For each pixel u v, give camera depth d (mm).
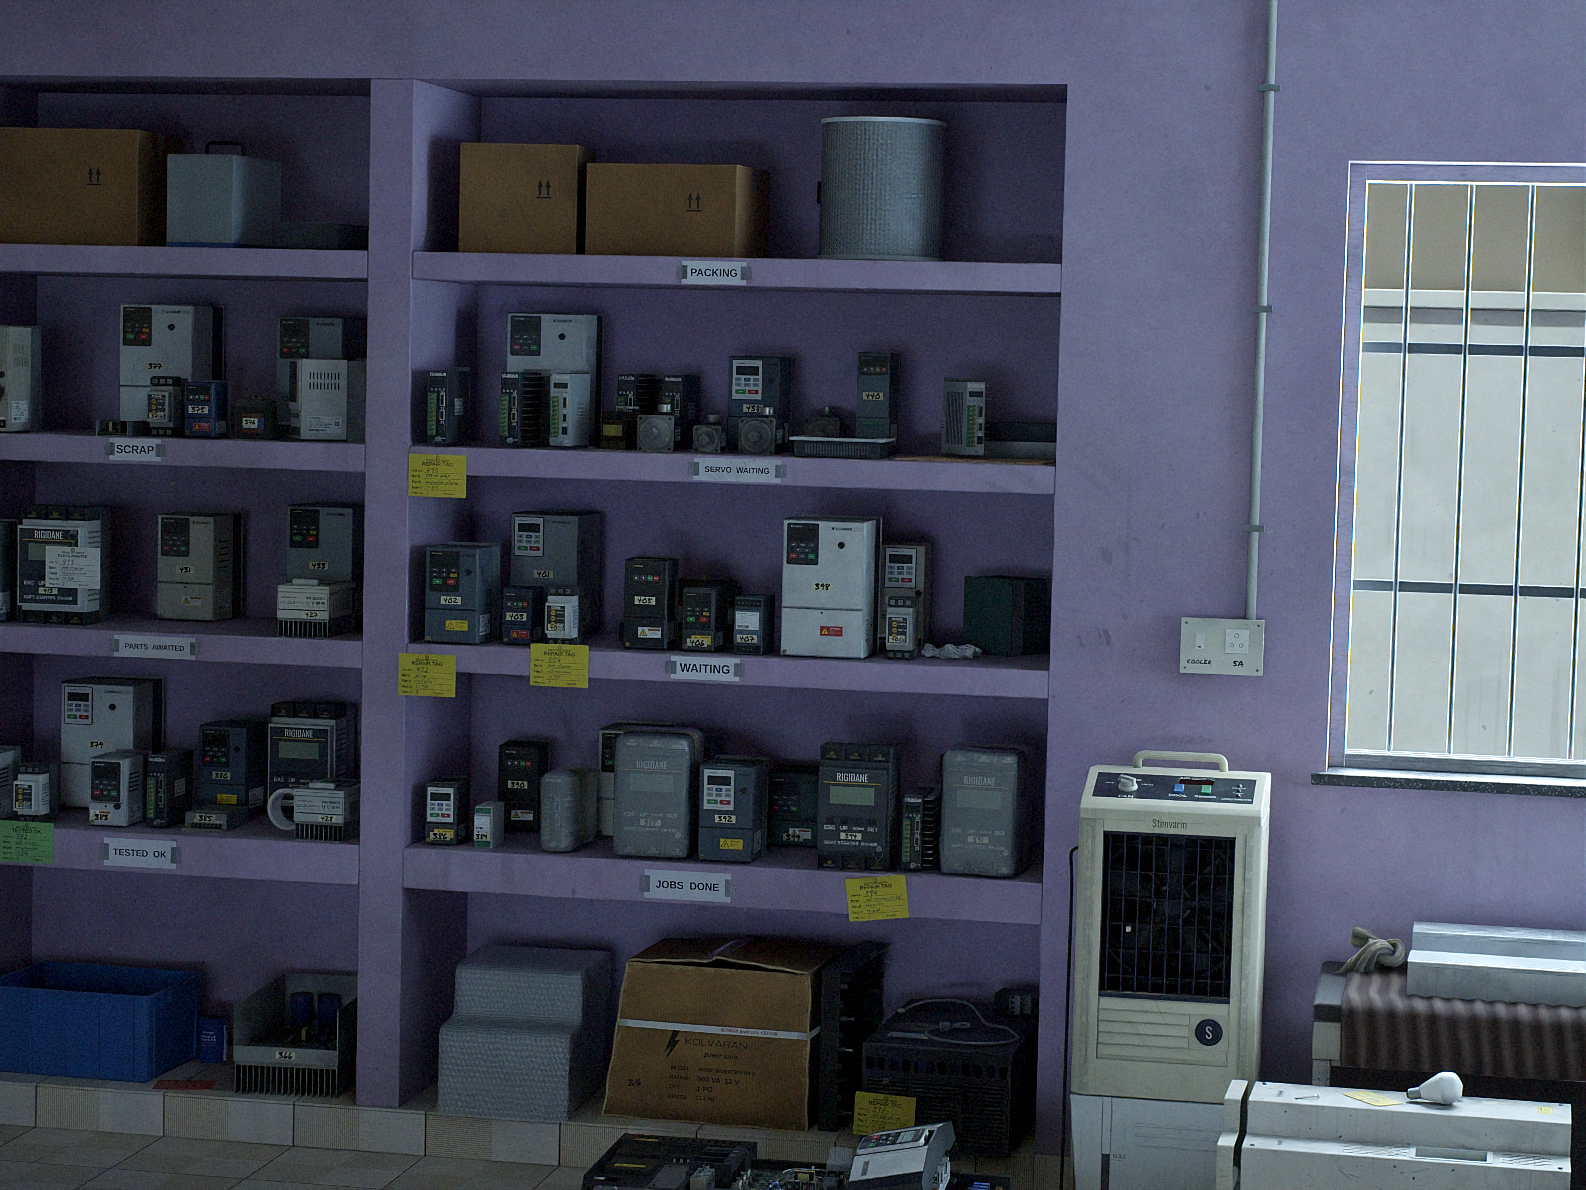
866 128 6930
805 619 7003
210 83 7317
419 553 7203
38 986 7724
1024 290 6816
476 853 7135
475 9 7002
